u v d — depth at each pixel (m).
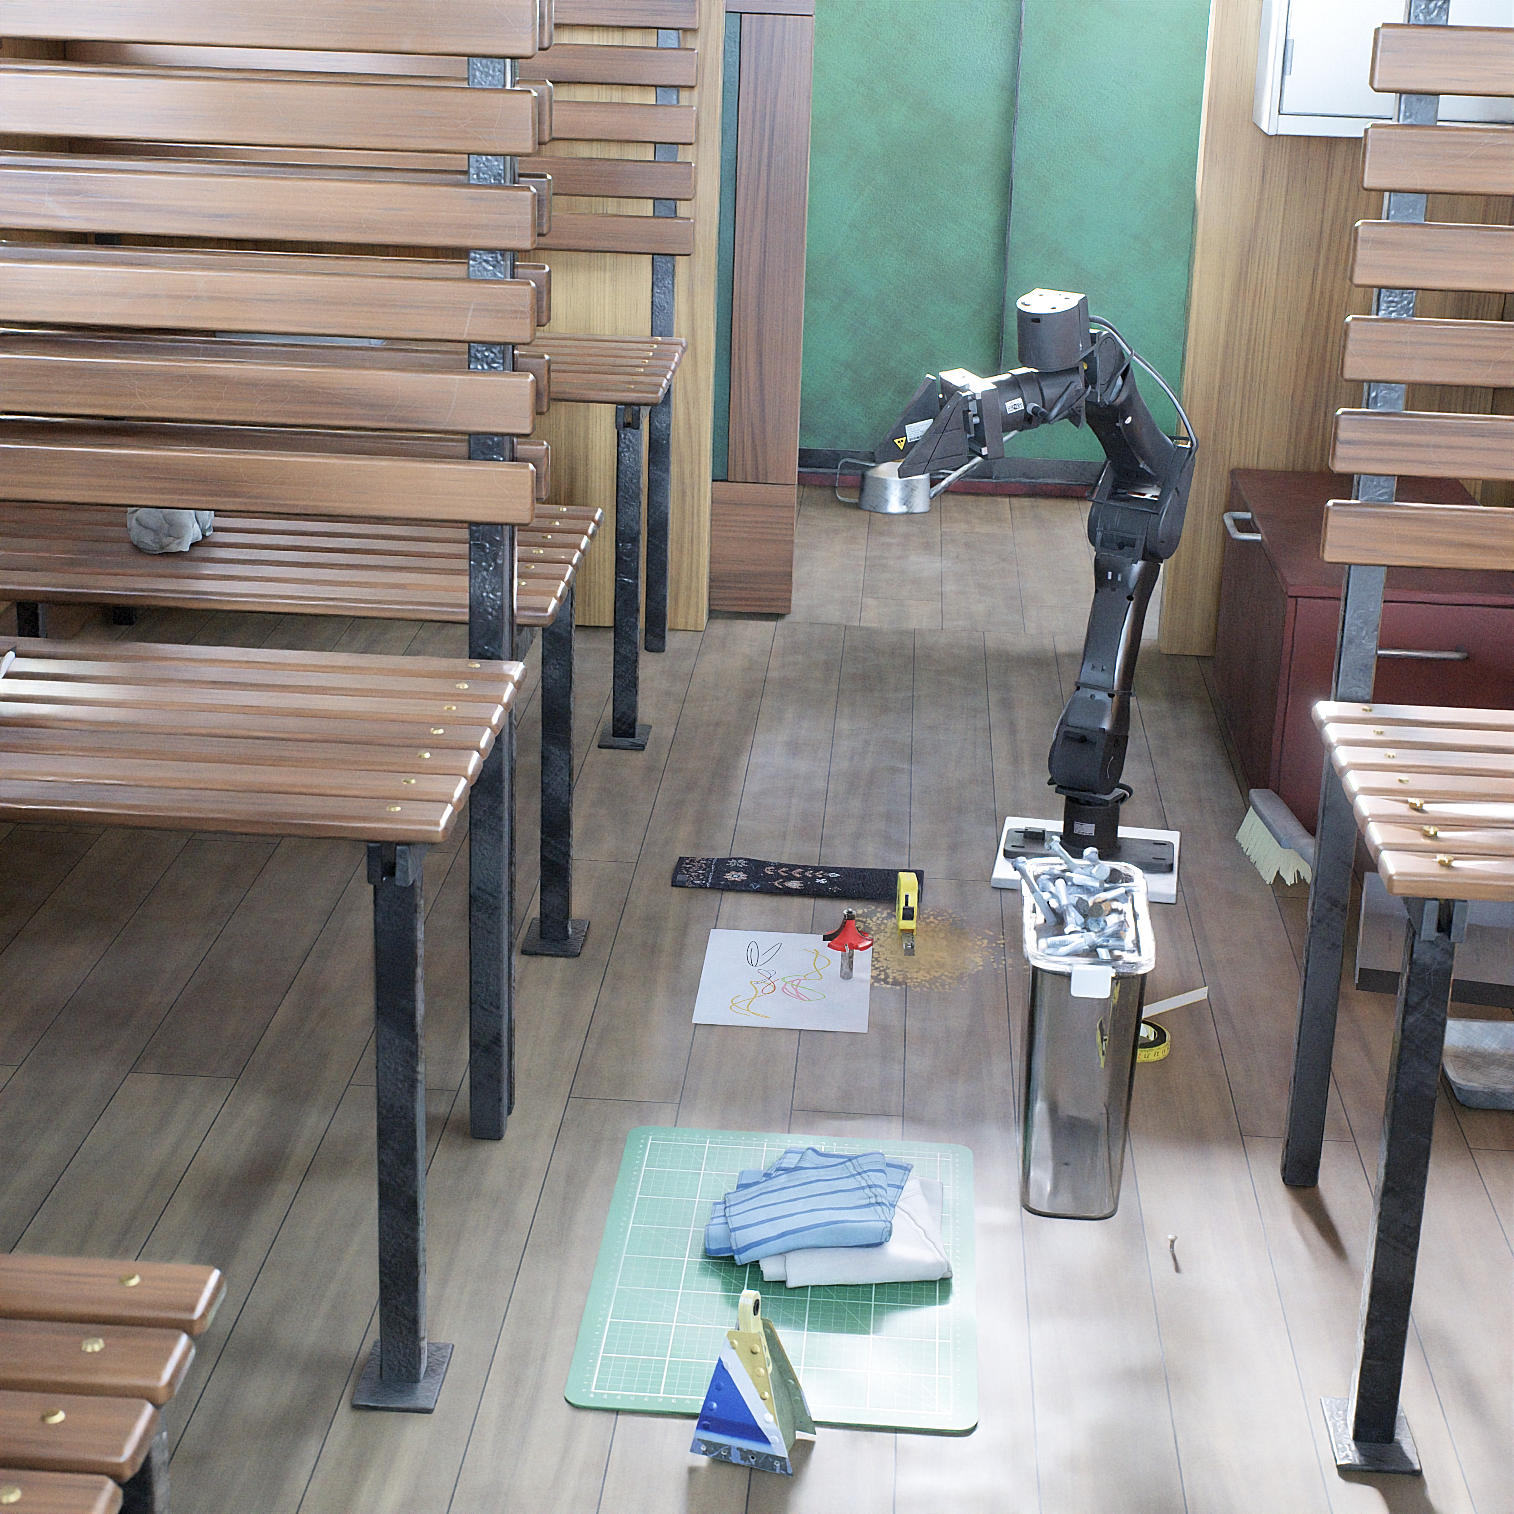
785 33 3.667
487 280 2.083
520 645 2.282
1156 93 4.496
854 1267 2.109
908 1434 1.924
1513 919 2.870
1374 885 2.894
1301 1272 2.164
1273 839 3.005
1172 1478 1.883
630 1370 1.988
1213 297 3.662
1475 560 2.102
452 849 3.000
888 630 3.896
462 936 2.765
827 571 4.201
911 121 4.535
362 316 2.093
